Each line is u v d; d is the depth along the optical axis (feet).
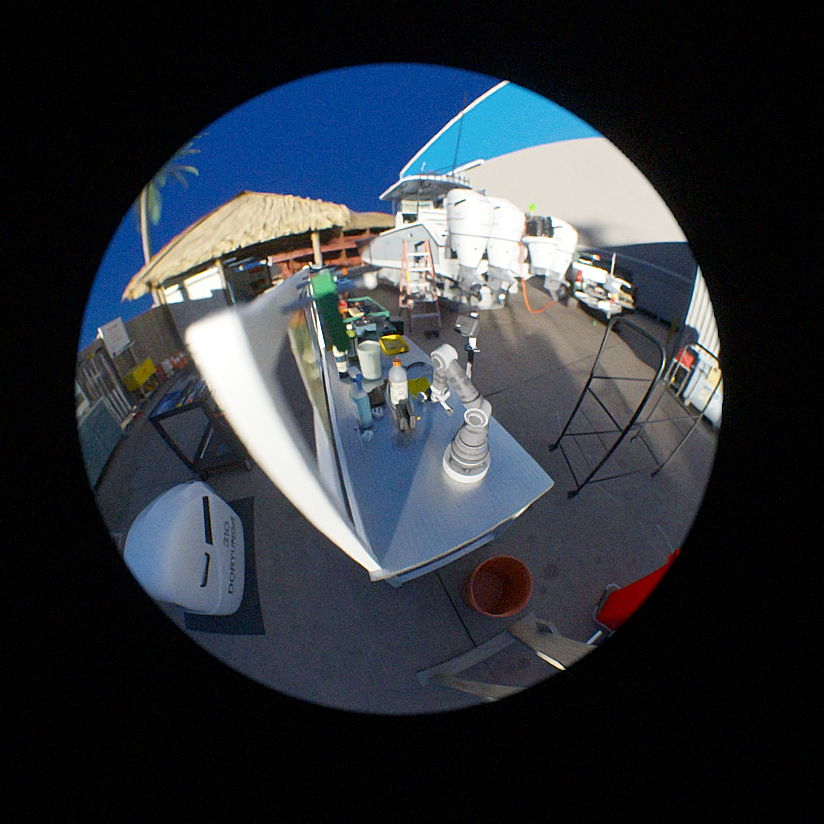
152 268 8.915
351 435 2.965
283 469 0.521
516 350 10.497
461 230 8.949
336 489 1.034
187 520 2.238
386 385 3.836
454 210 8.684
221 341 0.308
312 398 1.109
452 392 3.624
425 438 2.846
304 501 0.629
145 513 1.808
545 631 1.255
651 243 15.231
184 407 3.523
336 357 3.928
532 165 28.516
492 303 16.923
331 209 12.689
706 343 4.193
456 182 14.612
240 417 0.398
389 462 2.566
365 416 2.921
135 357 8.438
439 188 15.724
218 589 2.028
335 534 0.842
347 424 3.150
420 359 4.527
